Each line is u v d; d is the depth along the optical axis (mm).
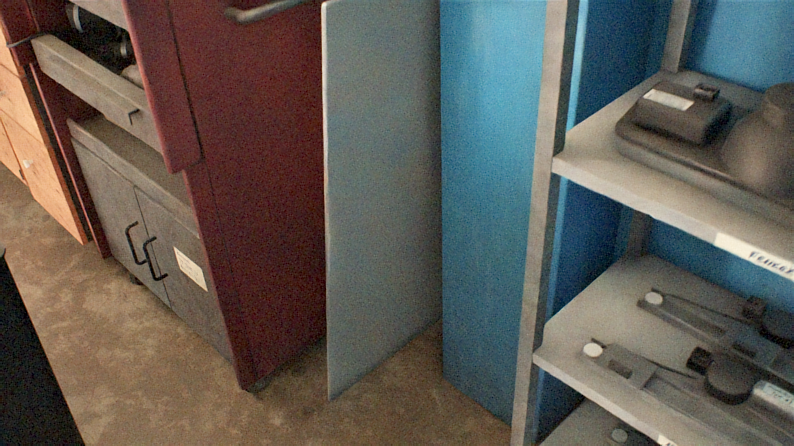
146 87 1251
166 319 2119
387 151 1445
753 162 876
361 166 1408
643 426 1152
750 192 889
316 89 1526
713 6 1170
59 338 2074
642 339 1286
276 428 1800
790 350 1251
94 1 1371
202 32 1278
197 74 1306
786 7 1090
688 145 962
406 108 1414
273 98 1454
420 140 1510
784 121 849
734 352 1223
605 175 989
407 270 1774
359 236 1536
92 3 1383
